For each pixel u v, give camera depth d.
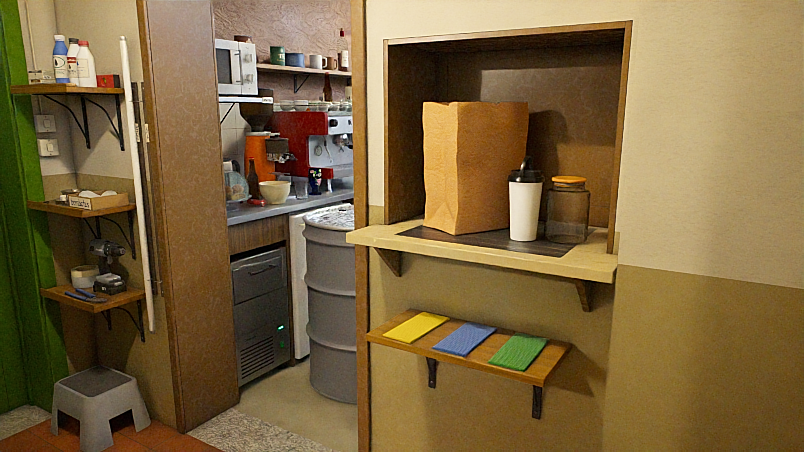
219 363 2.508
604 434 1.095
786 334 0.901
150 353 2.425
